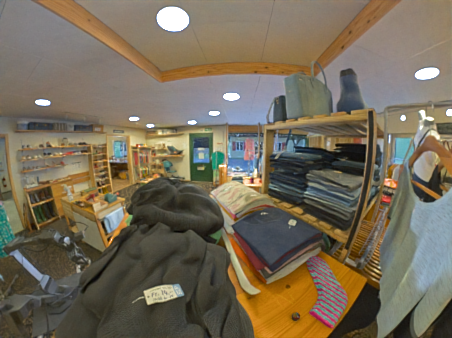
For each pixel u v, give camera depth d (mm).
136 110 2551
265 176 776
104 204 1384
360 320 201
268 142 753
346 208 367
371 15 285
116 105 2019
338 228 373
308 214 513
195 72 1375
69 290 228
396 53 399
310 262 351
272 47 998
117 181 5238
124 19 533
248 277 340
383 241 307
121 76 1122
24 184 1116
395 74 605
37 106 967
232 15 659
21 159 1063
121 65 927
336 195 398
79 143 2540
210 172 5659
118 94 1571
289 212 590
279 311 216
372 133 259
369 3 247
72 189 2161
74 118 2175
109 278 129
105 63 818
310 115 509
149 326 87
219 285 195
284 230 400
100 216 1305
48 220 1453
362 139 1808
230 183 831
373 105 1476
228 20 710
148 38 805
